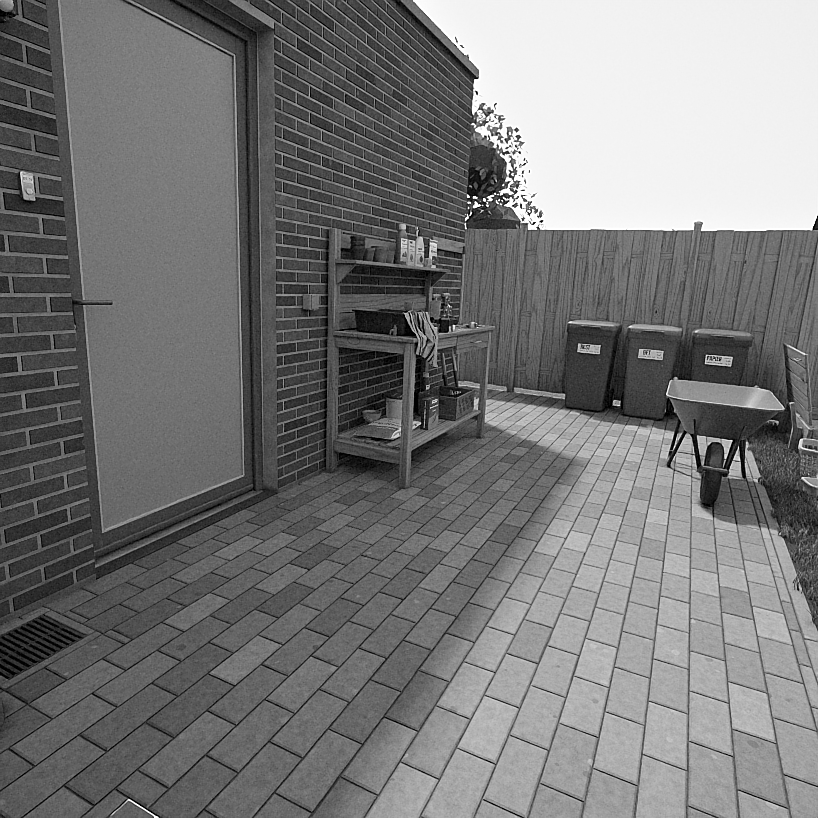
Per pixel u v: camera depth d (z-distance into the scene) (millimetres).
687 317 5488
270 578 2237
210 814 1258
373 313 3238
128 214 2243
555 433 4687
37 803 1260
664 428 5041
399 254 3737
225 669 1712
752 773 1428
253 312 2908
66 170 1991
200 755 1403
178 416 2609
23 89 1718
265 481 3155
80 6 1971
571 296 5953
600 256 5756
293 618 1983
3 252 1733
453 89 4437
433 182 4338
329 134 3103
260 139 2763
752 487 3583
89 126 2057
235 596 2103
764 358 5279
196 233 2556
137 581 2171
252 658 1766
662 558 2564
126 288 2280
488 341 4255
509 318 6292
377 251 3456
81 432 2039
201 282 2621
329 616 2005
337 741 1465
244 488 3044
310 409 3295
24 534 1904
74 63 1979
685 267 5434
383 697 1628
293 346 3069
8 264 1746
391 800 1306
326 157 3108
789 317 5151
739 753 1488
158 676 1672
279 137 2752
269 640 1860
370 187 3546
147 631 1874
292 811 1268
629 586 2306
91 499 2254
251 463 3088
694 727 1570
